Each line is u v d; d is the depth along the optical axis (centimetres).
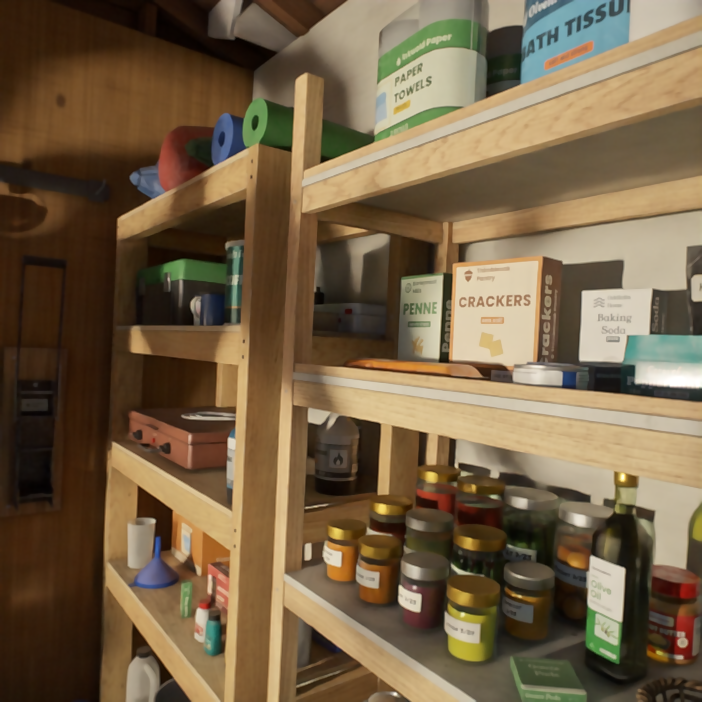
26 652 178.6
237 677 110.8
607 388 77.6
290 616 105.8
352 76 165.8
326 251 173.7
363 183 89.6
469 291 98.0
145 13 192.8
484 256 125.1
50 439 173.9
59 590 183.6
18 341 168.1
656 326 85.5
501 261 93.4
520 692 69.8
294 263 104.7
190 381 206.4
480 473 124.2
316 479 131.3
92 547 189.0
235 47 211.7
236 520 111.3
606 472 101.6
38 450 169.2
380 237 153.6
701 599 88.6
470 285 97.9
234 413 186.7
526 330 89.8
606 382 77.4
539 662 74.9
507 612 84.7
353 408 89.9
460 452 129.0
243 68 213.6
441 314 104.9
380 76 103.9
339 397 92.9
